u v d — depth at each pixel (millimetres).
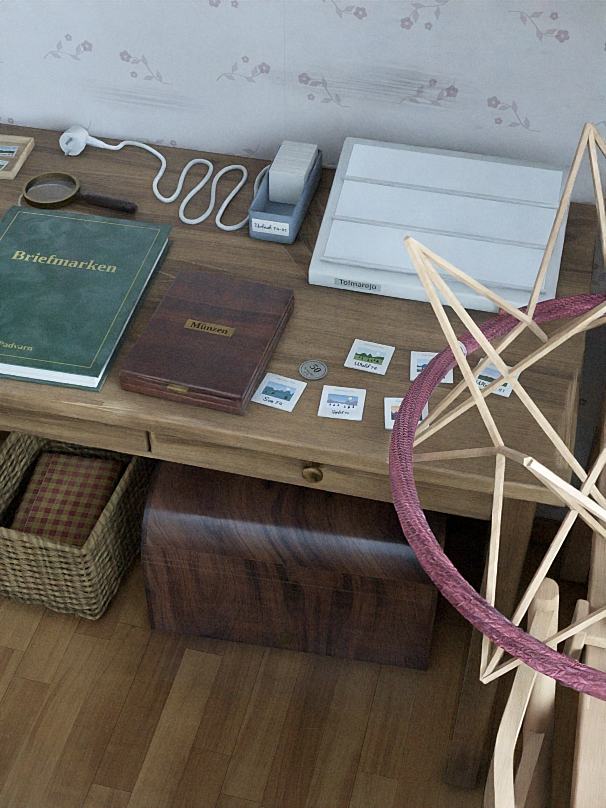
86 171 1665
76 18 1629
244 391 1292
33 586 1973
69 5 1617
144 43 1629
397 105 1599
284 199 1596
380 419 1303
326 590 1828
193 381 1301
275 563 1819
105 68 1673
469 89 1556
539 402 1323
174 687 1908
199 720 1865
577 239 1548
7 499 2202
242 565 1830
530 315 963
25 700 1891
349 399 1323
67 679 1919
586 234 1556
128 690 1904
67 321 1385
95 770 1802
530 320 963
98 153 1699
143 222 1531
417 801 1766
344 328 1416
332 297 1459
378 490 1364
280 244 1540
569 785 1785
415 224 1482
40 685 1911
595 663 1074
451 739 1841
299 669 1933
